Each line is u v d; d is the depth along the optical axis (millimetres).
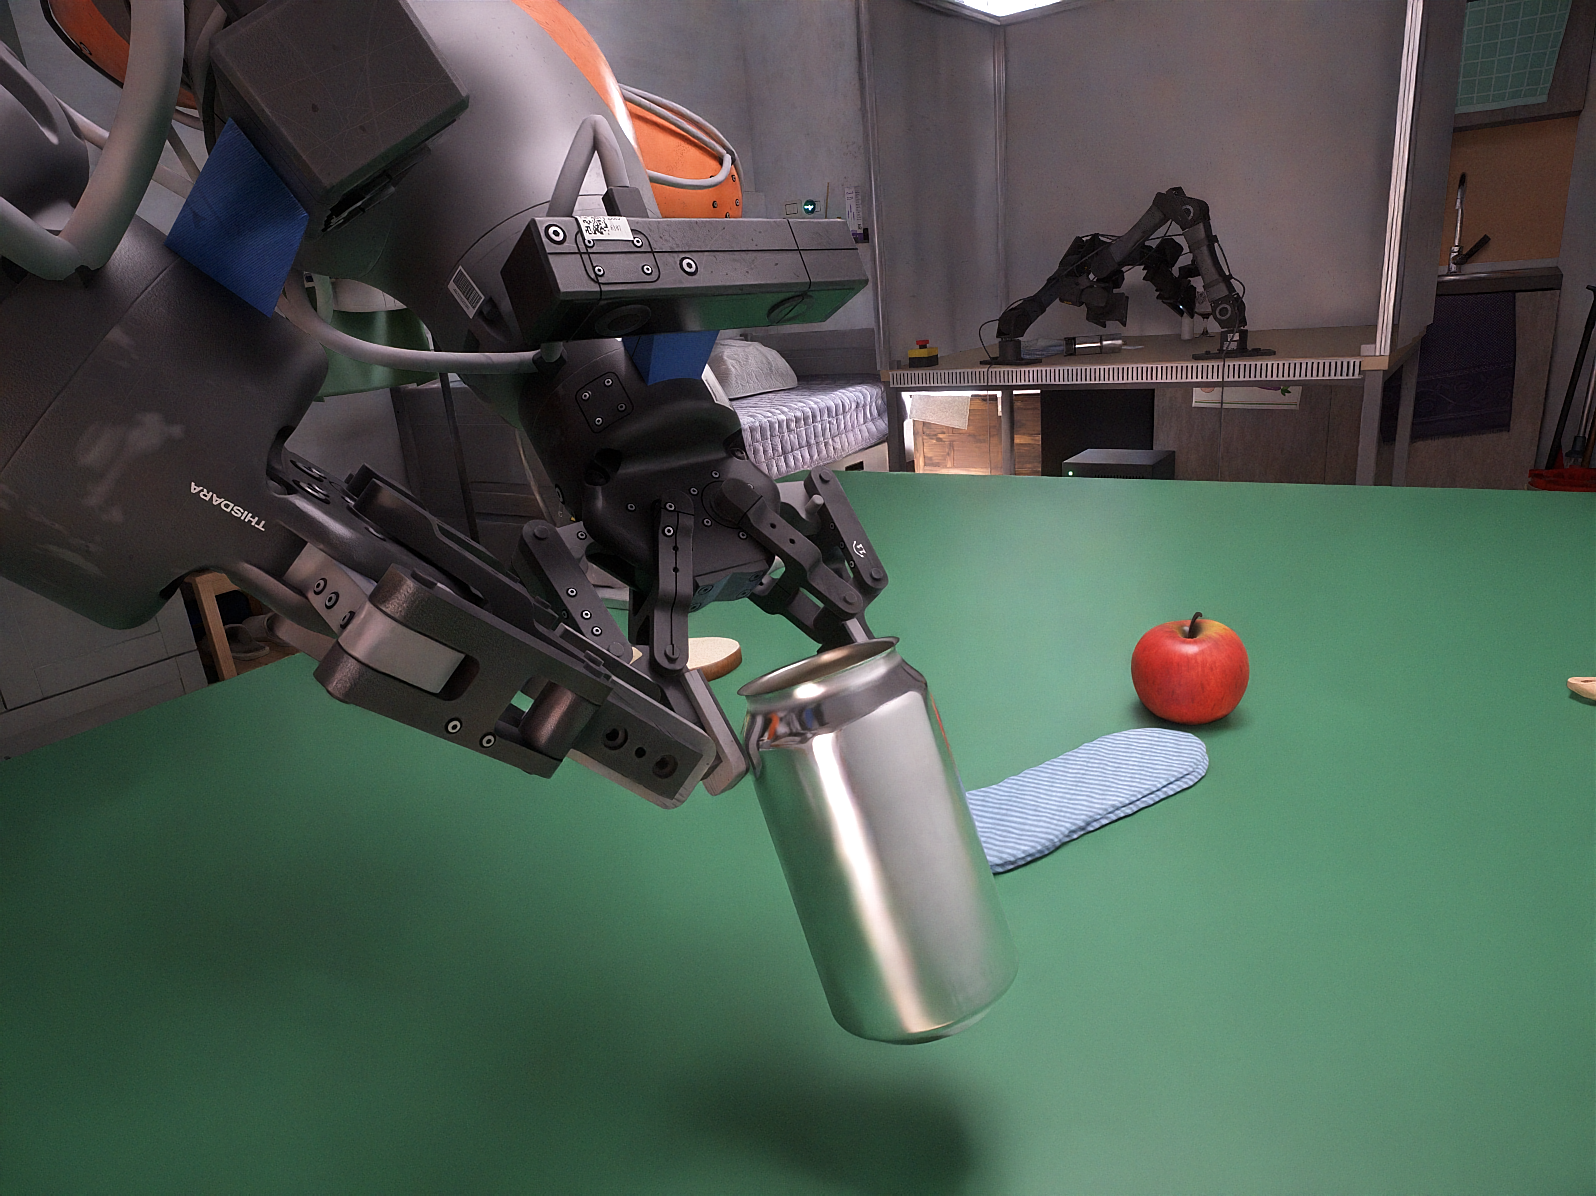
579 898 500
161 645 2450
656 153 866
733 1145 347
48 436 171
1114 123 3311
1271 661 705
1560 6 3012
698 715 321
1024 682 708
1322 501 1116
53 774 705
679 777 251
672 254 307
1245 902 450
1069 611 842
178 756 716
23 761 733
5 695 2198
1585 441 3489
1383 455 3417
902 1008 303
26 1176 362
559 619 322
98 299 174
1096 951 427
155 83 166
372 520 215
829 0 4631
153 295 182
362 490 237
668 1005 419
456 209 361
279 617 214
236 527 187
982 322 3618
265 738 734
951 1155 335
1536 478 3022
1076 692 684
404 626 177
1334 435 3482
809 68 4789
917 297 3232
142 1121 383
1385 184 2938
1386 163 2921
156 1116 385
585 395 349
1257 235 3164
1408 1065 355
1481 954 405
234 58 149
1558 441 3284
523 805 599
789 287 333
